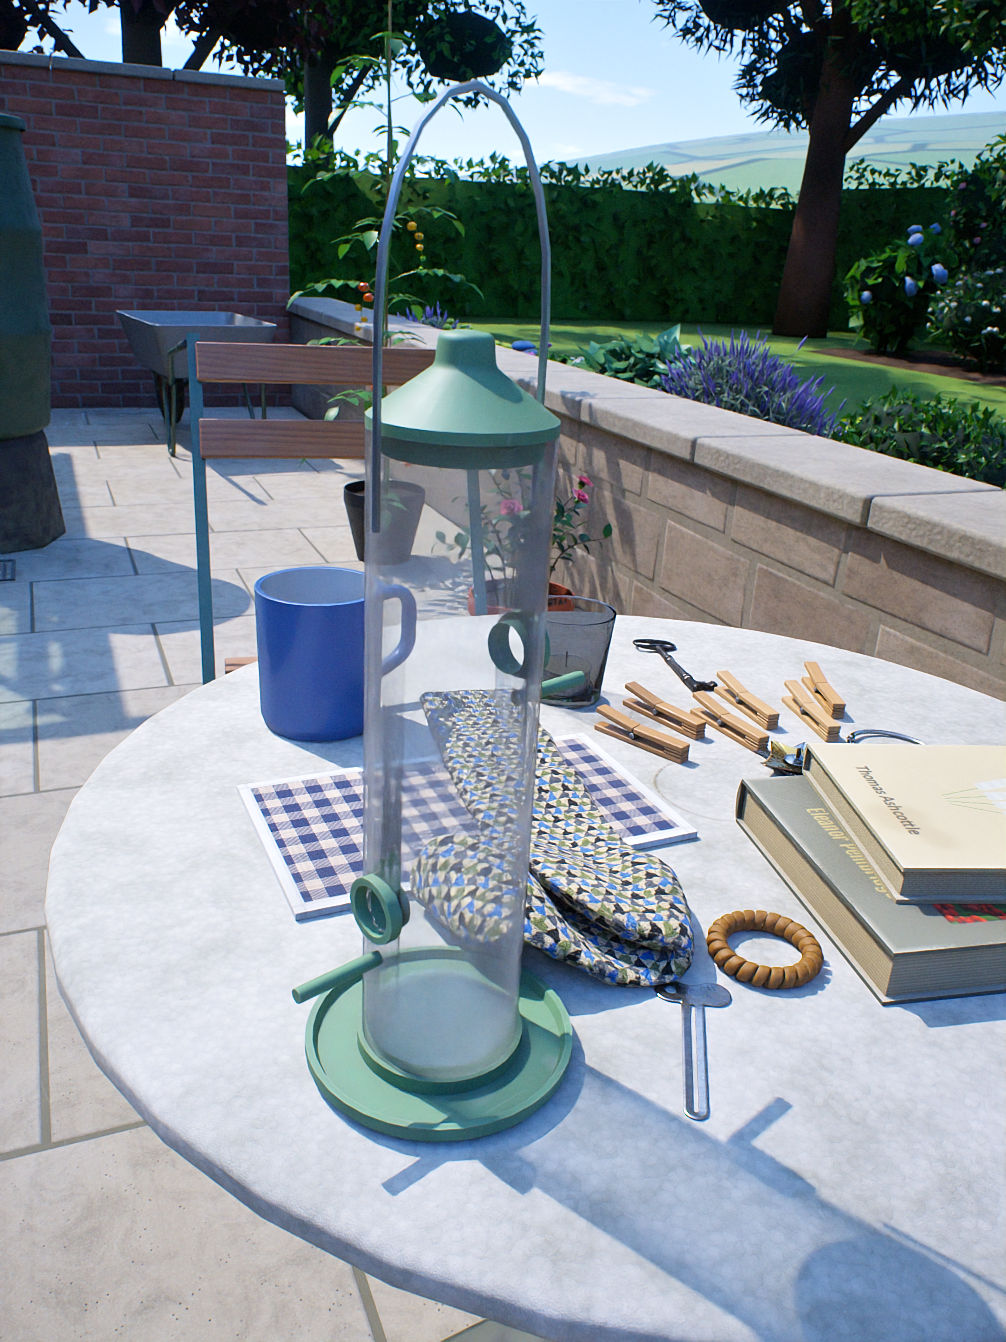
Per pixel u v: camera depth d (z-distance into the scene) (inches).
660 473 106.80
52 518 143.10
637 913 19.46
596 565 121.35
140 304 239.34
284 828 23.32
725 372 132.93
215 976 18.91
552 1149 15.70
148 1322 42.64
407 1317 43.42
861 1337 13.27
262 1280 44.59
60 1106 52.68
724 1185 15.26
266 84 232.37
